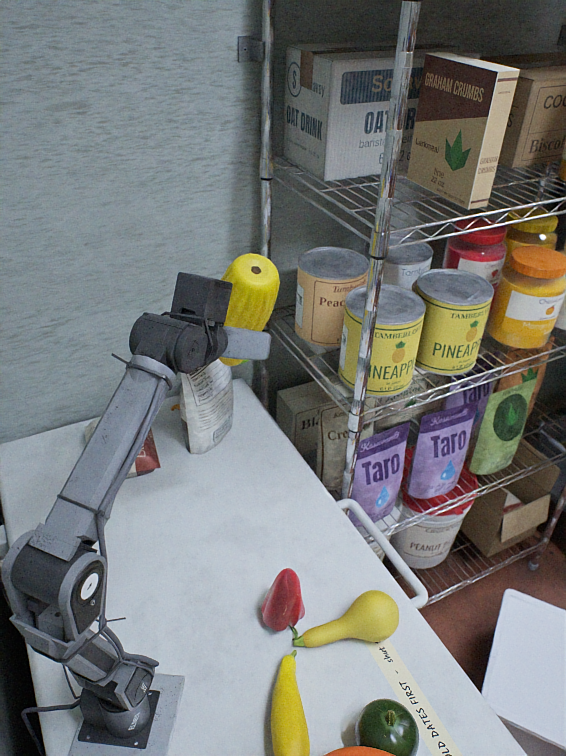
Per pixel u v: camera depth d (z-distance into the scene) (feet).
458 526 6.028
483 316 4.031
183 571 3.600
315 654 3.208
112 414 2.130
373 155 3.792
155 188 4.024
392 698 3.034
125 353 4.622
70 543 1.932
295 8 3.809
